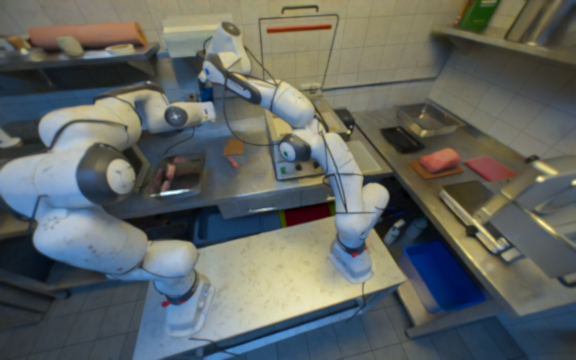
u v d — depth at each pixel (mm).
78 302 1484
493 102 1191
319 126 698
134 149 1046
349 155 631
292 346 1277
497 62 1143
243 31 1101
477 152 1201
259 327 753
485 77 1212
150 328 753
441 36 1317
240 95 670
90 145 374
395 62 1381
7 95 1105
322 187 1106
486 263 742
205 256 946
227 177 1101
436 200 954
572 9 723
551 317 1079
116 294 1516
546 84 967
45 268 1452
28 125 910
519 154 1089
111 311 1438
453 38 1204
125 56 880
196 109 734
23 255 1338
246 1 1017
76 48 862
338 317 1265
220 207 1062
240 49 704
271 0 1032
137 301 1479
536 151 1038
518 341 1252
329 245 969
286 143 641
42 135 366
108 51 877
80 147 369
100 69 1101
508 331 1301
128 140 481
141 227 1622
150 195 935
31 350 1294
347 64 1330
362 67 1363
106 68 1103
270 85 642
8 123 887
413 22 1228
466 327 1323
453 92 1419
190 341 723
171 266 550
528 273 714
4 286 1223
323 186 1082
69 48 845
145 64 1075
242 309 790
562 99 924
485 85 1219
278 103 641
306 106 624
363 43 1258
